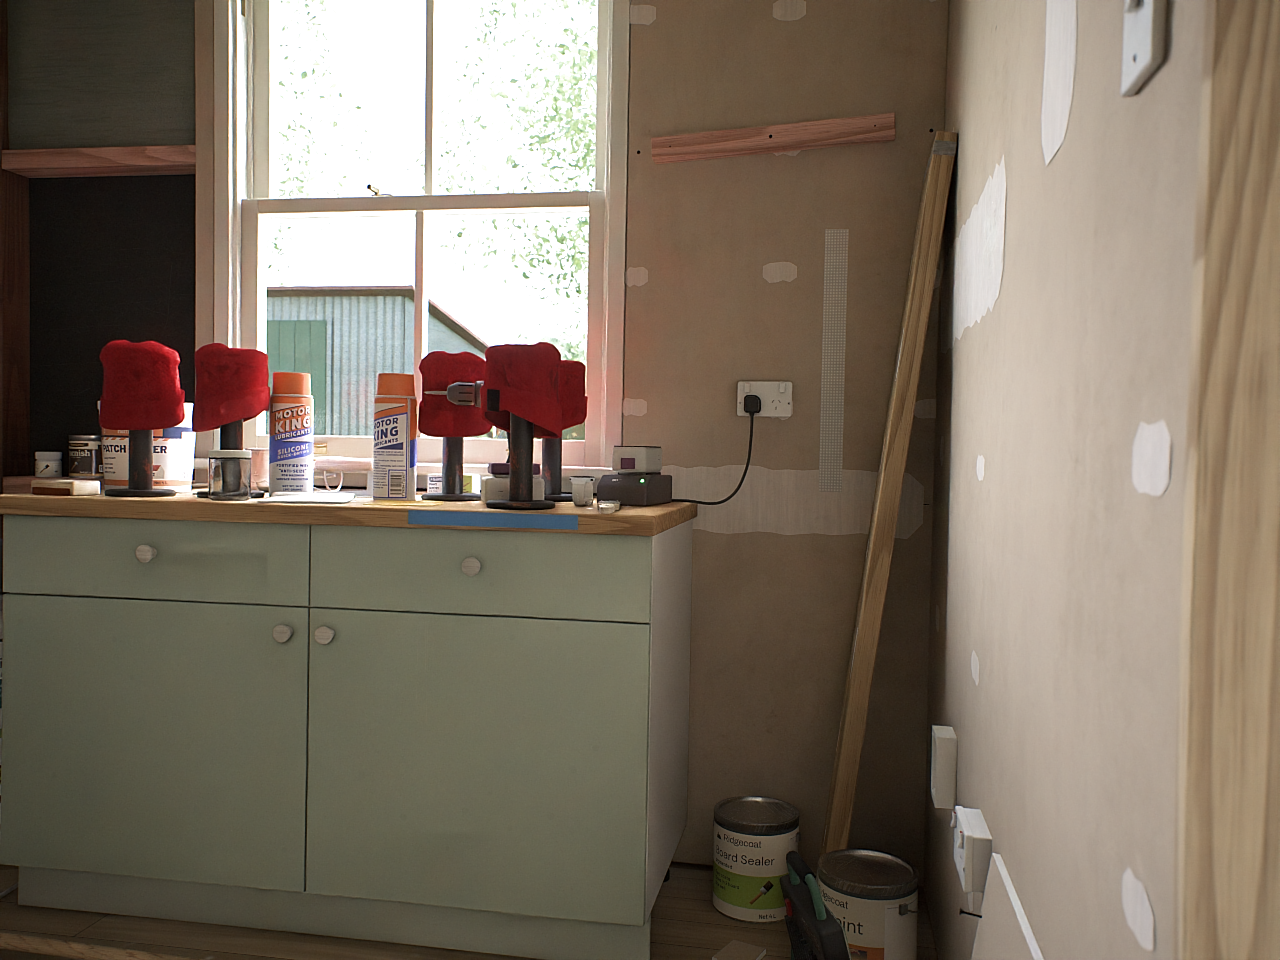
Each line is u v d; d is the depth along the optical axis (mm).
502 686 1802
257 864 1897
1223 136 585
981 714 1408
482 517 1766
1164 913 636
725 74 2213
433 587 1822
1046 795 980
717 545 2241
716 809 2090
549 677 1786
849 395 2181
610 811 1772
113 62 2502
